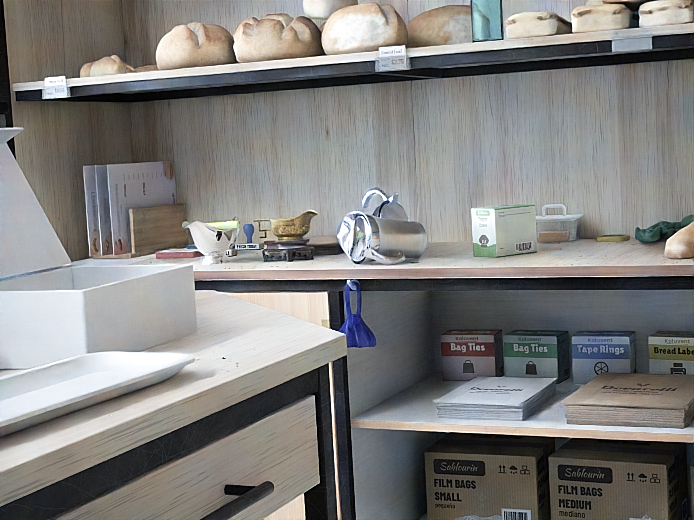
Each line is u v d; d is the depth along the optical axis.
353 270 2.701
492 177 3.217
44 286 1.308
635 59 3.013
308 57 2.811
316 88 3.391
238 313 1.444
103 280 1.346
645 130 3.048
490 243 2.770
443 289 2.649
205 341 1.243
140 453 0.916
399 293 3.098
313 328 1.290
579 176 3.125
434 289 2.658
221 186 3.542
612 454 2.964
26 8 3.213
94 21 3.485
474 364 3.160
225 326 1.342
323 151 3.402
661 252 2.680
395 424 2.760
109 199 3.273
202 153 3.556
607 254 2.703
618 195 3.091
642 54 3.005
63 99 3.301
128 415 0.906
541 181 3.166
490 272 2.576
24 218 1.328
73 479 0.841
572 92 3.110
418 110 3.279
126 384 0.957
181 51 2.963
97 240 3.347
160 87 2.985
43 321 1.122
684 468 3.022
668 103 3.019
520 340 3.106
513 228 2.788
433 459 3.082
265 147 3.473
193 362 1.122
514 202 3.200
